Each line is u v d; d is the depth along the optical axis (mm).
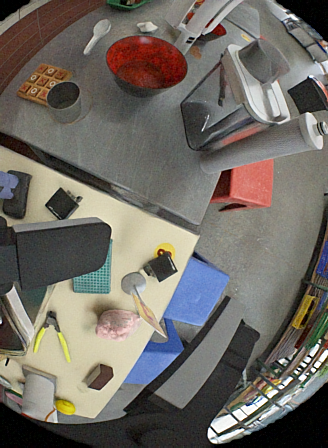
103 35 336
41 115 337
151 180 405
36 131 337
